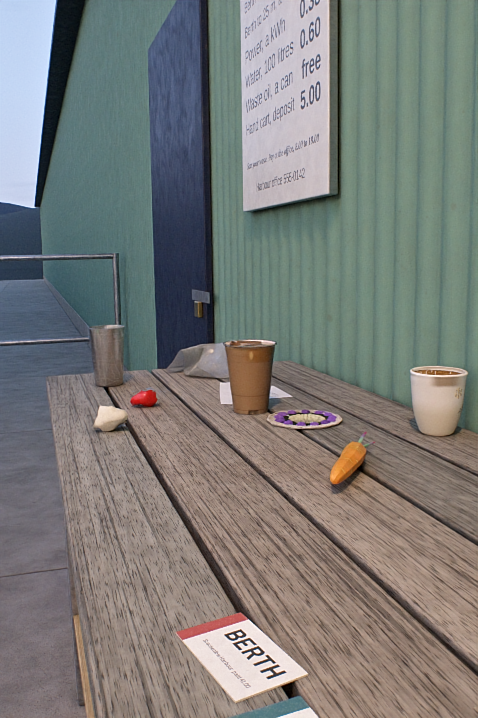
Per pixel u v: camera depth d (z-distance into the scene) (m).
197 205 2.493
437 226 1.122
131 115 4.092
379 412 1.147
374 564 0.585
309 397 1.276
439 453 0.908
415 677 0.425
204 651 0.457
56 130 12.969
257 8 1.764
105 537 0.652
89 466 0.876
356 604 0.518
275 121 1.693
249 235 2.062
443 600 0.521
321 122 1.434
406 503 0.727
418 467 0.849
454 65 1.029
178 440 0.994
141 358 4.263
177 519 0.695
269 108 1.728
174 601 0.528
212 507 0.727
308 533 0.654
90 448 0.959
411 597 0.527
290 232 1.718
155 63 3.094
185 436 1.015
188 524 0.709
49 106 10.964
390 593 0.550
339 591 0.539
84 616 0.509
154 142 3.227
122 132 4.466
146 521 0.691
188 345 2.780
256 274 2.013
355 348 1.442
